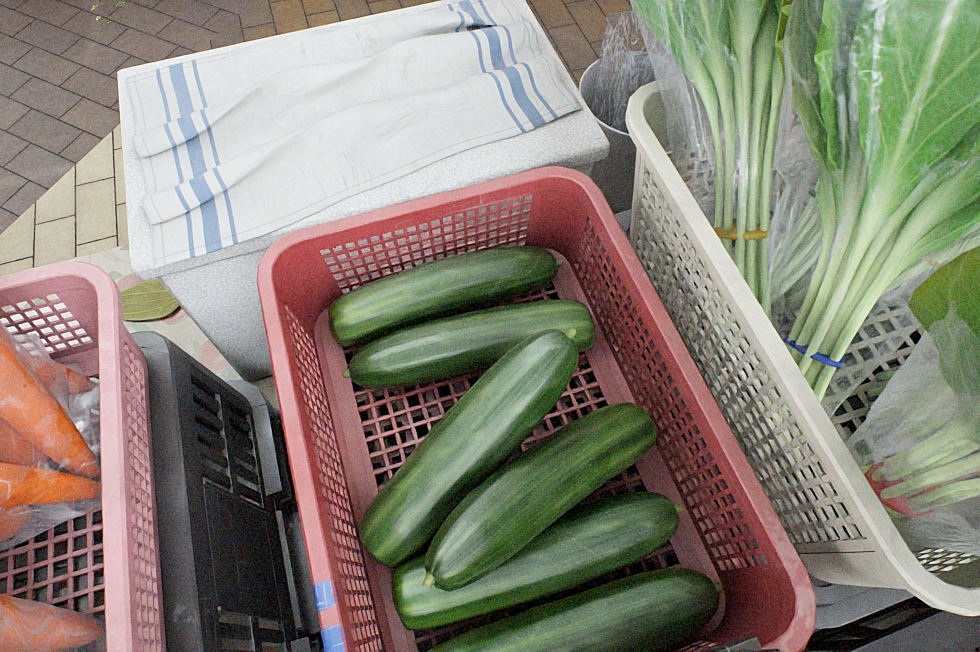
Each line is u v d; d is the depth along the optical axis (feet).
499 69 2.050
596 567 1.306
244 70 2.039
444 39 1.996
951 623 1.748
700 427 1.340
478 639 1.229
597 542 1.307
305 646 1.753
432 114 1.914
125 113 1.960
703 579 1.293
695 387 1.340
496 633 1.235
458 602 1.259
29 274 1.362
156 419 1.510
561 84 2.004
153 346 1.605
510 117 1.936
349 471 1.529
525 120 1.930
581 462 1.310
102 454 1.167
